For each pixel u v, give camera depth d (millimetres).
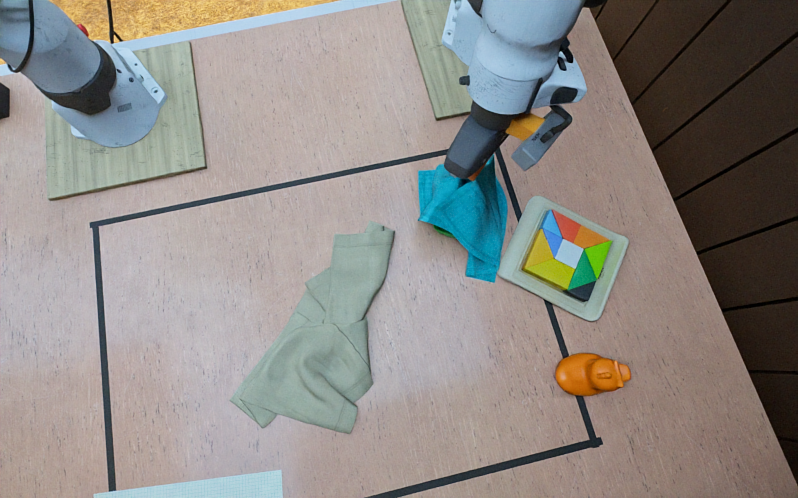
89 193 766
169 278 725
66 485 642
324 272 721
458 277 724
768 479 642
